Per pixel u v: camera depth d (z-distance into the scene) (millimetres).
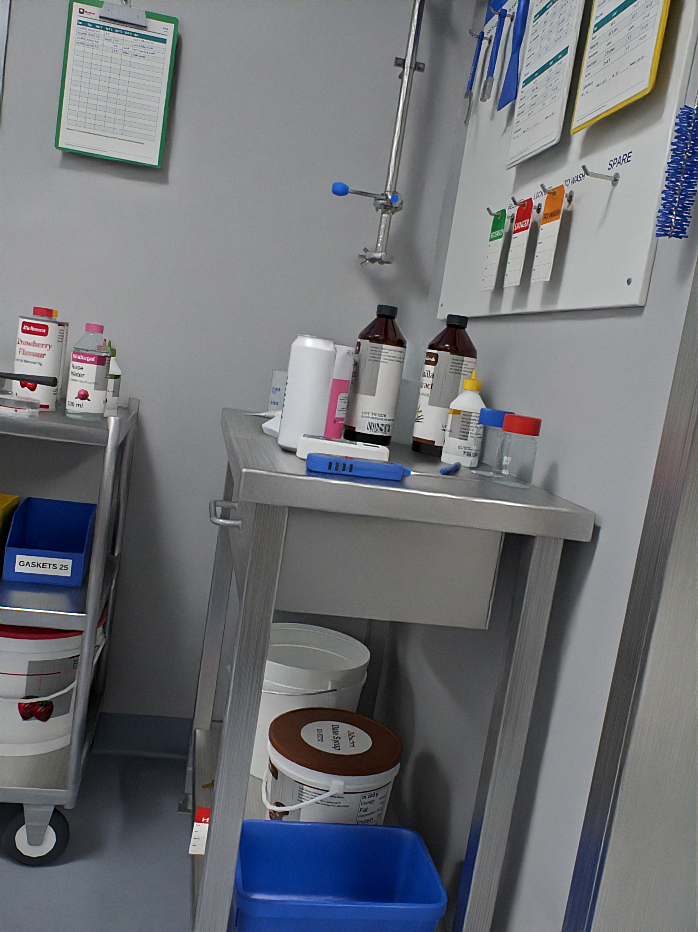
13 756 1671
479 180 1719
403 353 1481
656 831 960
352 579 1102
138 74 1831
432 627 1690
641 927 976
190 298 1953
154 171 1897
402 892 1340
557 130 1278
